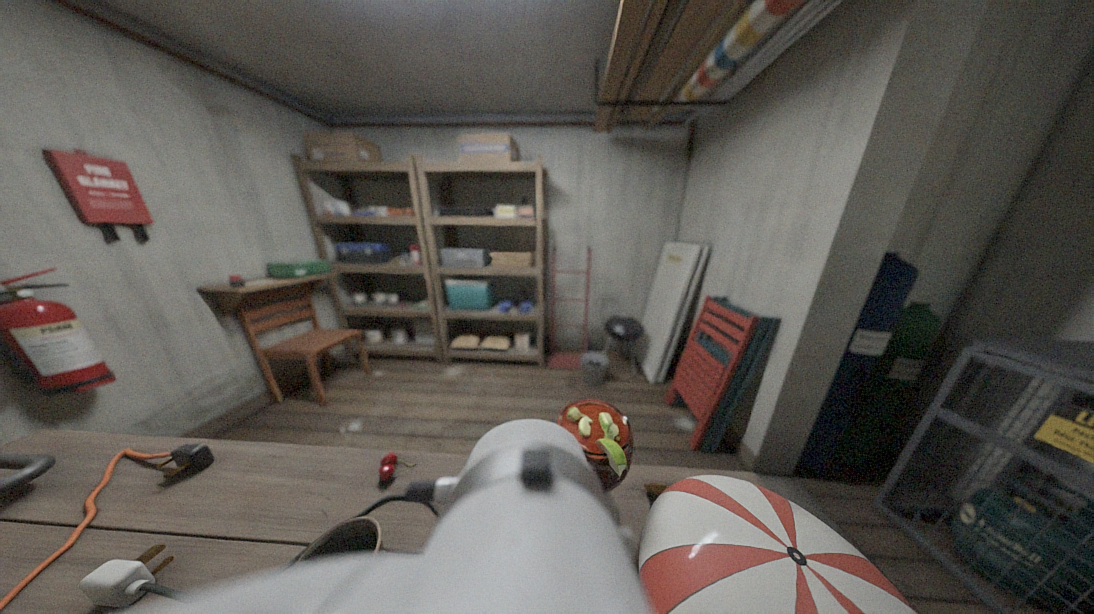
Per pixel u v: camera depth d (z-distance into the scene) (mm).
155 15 1193
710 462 1401
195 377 1449
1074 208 951
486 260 2188
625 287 2526
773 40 1030
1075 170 952
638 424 1674
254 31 1280
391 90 1800
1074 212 951
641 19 934
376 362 2416
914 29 767
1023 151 1028
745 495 243
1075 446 712
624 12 906
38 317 939
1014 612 853
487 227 2420
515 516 71
